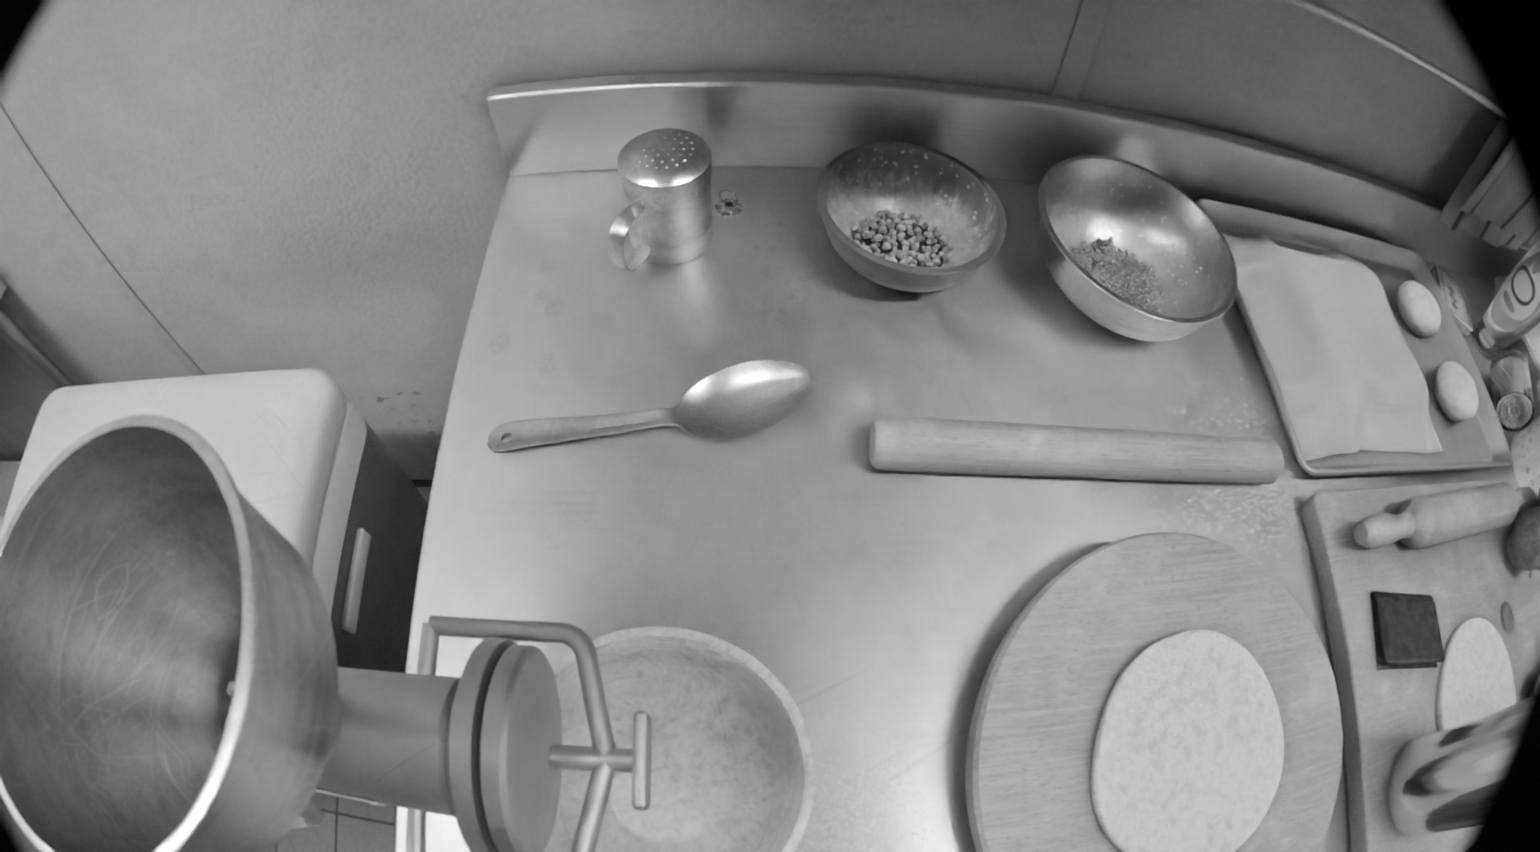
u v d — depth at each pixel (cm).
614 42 56.9
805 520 50.6
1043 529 50.3
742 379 54.9
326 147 63.7
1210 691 40.0
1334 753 37.6
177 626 21.6
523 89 58.8
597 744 26.8
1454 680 38.9
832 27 55.8
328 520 69.2
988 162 65.7
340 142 63.4
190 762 19.8
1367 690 40.5
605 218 64.1
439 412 112.1
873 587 48.4
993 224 57.7
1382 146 56.5
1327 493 48.8
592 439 53.4
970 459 49.5
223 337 90.8
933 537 50.0
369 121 61.7
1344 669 42.3
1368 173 60.7
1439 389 55.2
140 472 18.2
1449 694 38.4
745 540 49.9
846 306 59.4
